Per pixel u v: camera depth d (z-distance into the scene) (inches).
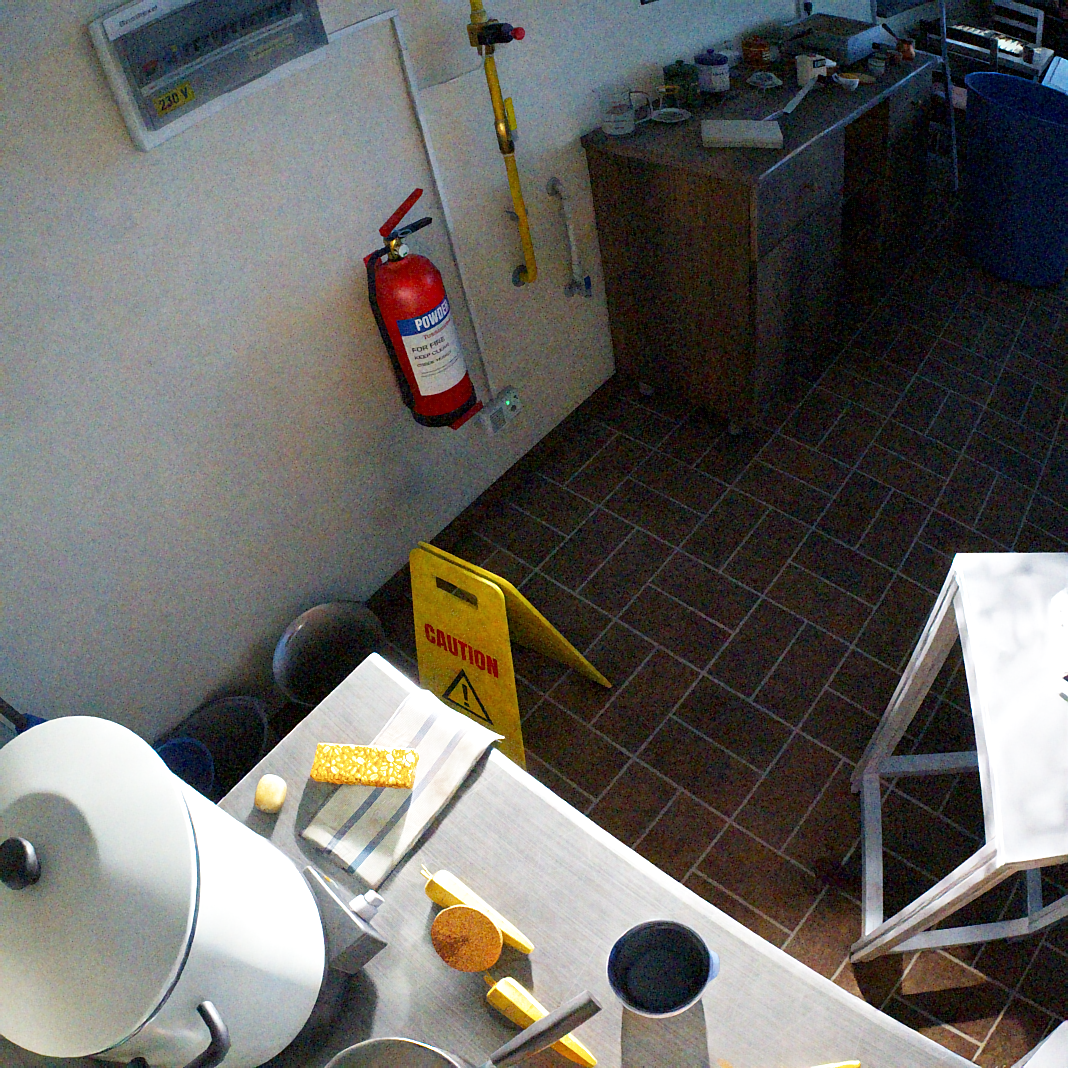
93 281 42.01
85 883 16.25
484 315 72.46
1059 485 75.78
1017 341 92.40
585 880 26.85
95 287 42.34
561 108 66.01
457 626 55.48
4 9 27.05
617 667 72.40
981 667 31.82
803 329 82.65
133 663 58.10
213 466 56.77
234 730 67.81
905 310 99.62
